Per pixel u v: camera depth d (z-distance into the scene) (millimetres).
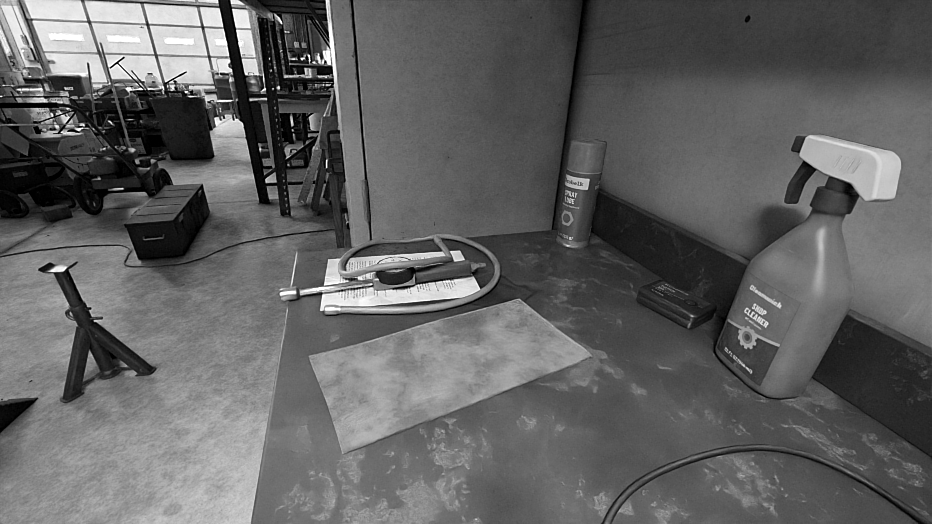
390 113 803
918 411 378
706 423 402
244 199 3830
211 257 2703
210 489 1253
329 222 3359
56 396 1566
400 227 917
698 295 611
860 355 419
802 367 410
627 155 761
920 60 366
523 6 786
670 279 662
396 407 404
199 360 1784
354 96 770
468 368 459
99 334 1580
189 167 4862
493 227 988
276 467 343
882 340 399
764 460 365
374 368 454
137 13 8748
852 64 416
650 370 471
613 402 424
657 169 692
